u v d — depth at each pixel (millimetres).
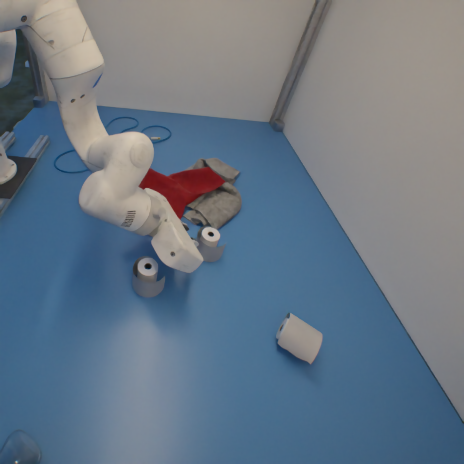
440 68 536
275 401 446
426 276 525
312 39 987
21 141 956
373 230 659
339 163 802
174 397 438
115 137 433
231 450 396
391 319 571
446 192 504
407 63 609
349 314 572
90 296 553
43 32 346
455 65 509
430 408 457
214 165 878
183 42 1046
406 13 624
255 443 404
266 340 518
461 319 462
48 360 461
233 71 1108
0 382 433
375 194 663
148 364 470
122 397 432
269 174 934
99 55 388
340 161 798
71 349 477
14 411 408
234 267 636
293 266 652
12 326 497
